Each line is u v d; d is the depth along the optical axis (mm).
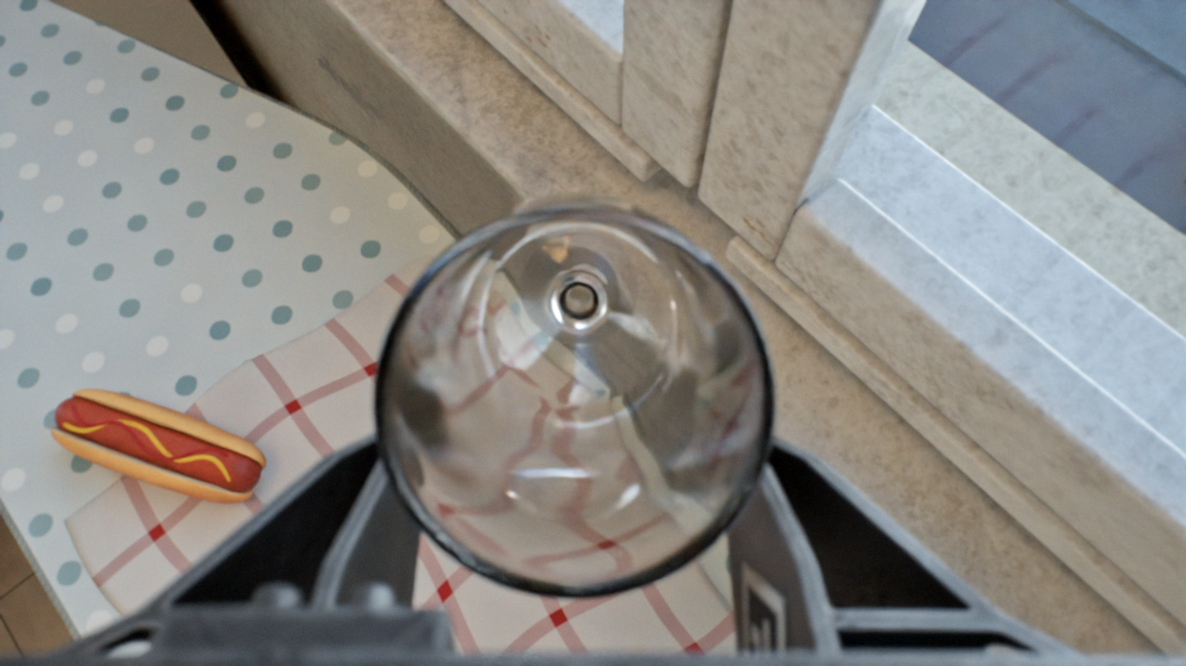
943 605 98
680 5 286
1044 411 282
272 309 555
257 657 56
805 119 273
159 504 503
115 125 622
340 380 532
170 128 620
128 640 91
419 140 785
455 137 667
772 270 366
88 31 661
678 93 328
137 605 480
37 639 1311
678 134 351
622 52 352
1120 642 331
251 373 536
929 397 332
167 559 490
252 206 589
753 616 107
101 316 558
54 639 1310
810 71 254
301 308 555
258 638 60
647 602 470
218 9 1334
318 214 584
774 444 117
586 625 466
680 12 289
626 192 425
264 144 611
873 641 94
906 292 301
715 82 312
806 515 116
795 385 379
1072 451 280
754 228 352
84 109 630
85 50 653
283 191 593
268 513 103
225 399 529
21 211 594
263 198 591
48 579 489
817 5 233
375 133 950
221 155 608
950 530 351
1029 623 335
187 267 571
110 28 664
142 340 549
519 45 424
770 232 344
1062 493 302
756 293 399
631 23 321
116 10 1048
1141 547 286
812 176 300
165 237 581
